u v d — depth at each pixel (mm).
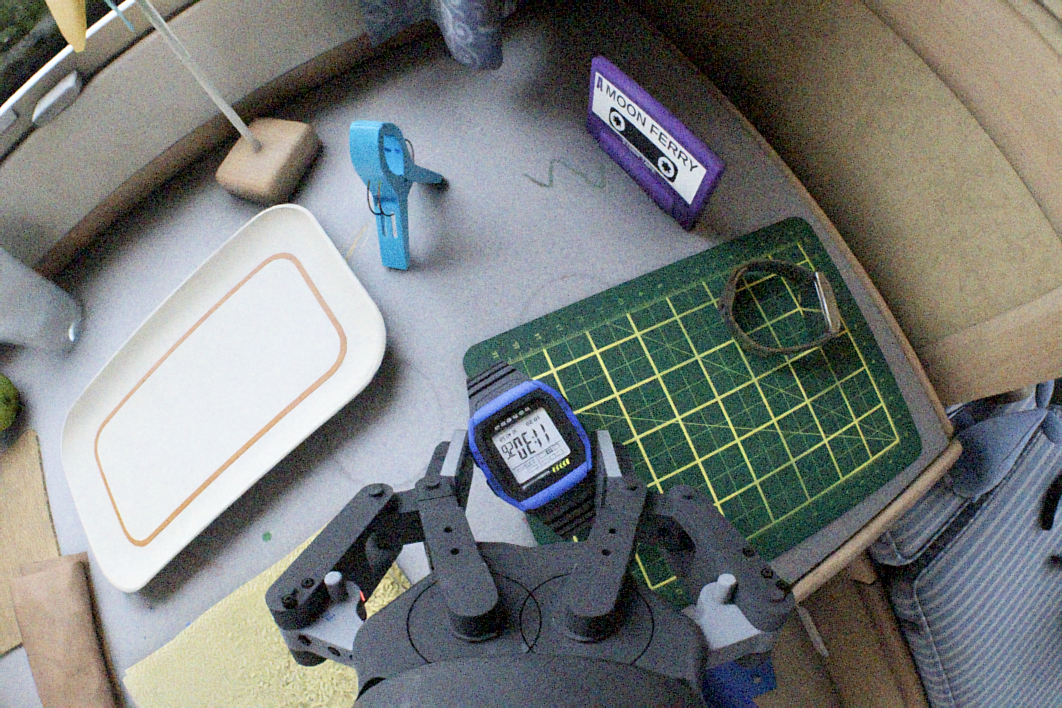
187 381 249
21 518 227
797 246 260
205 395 246
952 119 172
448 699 55
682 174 230
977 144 166
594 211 271
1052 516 474
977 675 447
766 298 252
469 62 245
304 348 251
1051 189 132
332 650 93
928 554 532
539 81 299
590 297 255
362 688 78
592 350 248
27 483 234
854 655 689
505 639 92
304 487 236
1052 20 96
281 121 267
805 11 219
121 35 174
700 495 142
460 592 95
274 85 283
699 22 311
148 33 187
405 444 241
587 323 251
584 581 99
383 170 201
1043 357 170
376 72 309
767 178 275
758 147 282
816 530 220
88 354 261
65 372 259
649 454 234
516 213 272
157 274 274
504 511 231
